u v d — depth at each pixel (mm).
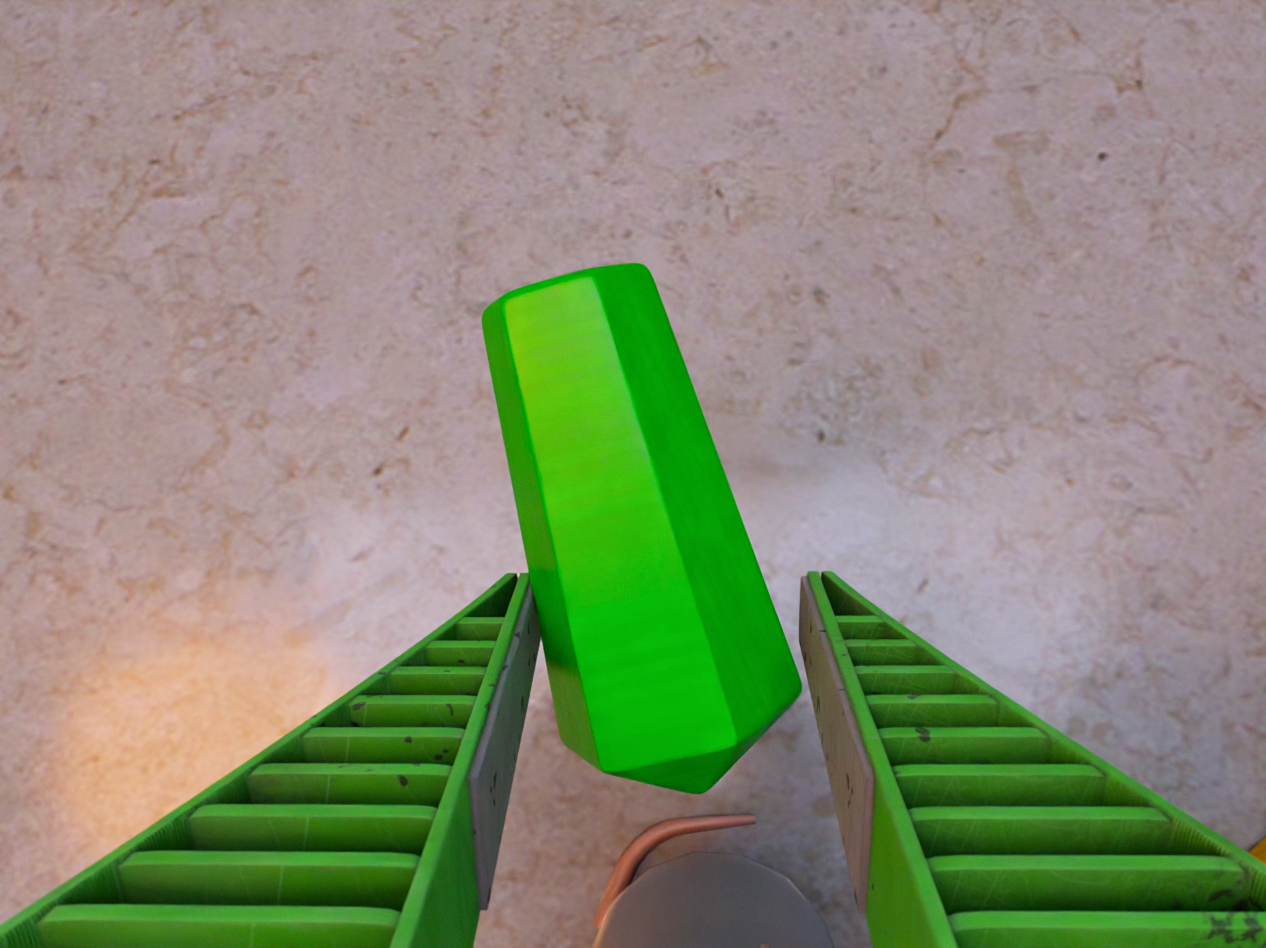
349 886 104
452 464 254
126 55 279
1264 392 248
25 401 262
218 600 250
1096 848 109
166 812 242
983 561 244
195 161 272
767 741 239
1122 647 239
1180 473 246
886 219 261
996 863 102
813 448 251
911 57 269
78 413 261
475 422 256
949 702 132
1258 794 232
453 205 267
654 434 152
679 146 267
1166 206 258
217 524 254
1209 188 258
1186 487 245
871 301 257
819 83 268
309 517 253
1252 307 252
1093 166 261
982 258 258
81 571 253
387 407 257
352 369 260
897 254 259
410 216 267
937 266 258
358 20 278
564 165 267
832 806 235
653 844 231
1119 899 102
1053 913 95
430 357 259
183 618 250
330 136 272
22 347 265
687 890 196
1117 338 252
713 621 152
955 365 253
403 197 268
